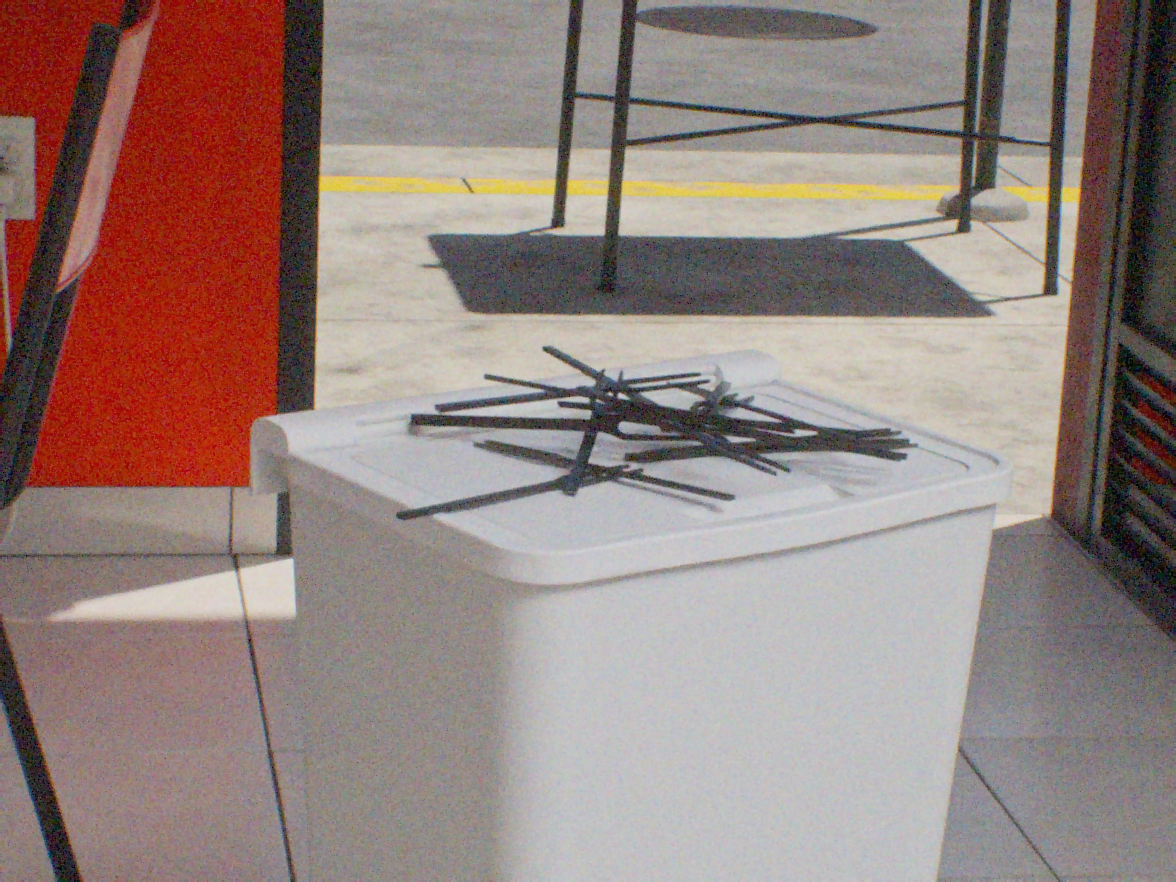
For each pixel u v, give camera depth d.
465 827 1.818
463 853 1.825
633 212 5.671
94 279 3.438
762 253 5.363
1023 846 2.814
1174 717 3.169
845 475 1.911
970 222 5.628
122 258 3.436
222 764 2.918
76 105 1.852
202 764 2.916
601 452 1.936
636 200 5.787
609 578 1.750
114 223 3.424
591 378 2.048
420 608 1.814
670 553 1.761
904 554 1.893
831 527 1.827
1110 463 3.618
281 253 3.462
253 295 3.473
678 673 1.802
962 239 5.569
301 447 1.896
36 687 3.097
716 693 1.823
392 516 1.807
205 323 3.472
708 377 2.102
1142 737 3.107
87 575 3.453
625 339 4.686
